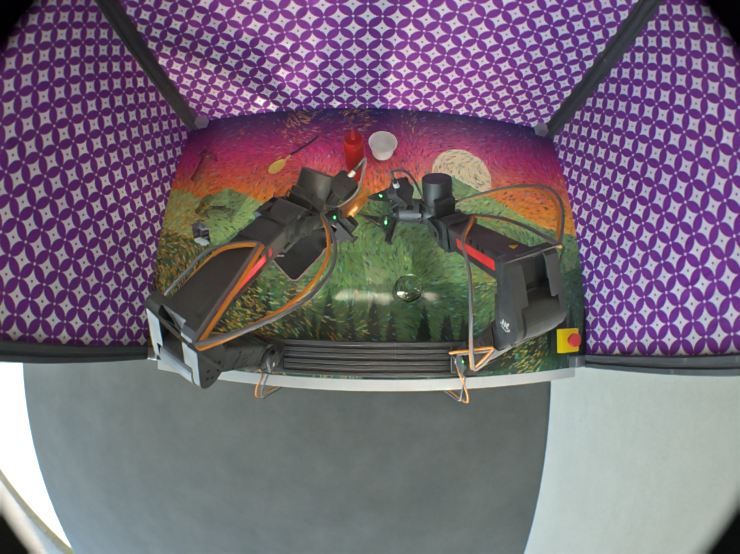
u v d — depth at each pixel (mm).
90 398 1379
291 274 746
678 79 258
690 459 401
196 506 1276
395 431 1421
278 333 718
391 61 661
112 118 470
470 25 509
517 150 840
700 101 220
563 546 887
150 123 630
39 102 218
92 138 422
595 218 684
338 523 1297
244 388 1453
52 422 1288
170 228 773
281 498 1324
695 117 254
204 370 289
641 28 285
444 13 485
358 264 755
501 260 310
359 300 737
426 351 684
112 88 431
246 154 823
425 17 505
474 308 736
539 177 822
